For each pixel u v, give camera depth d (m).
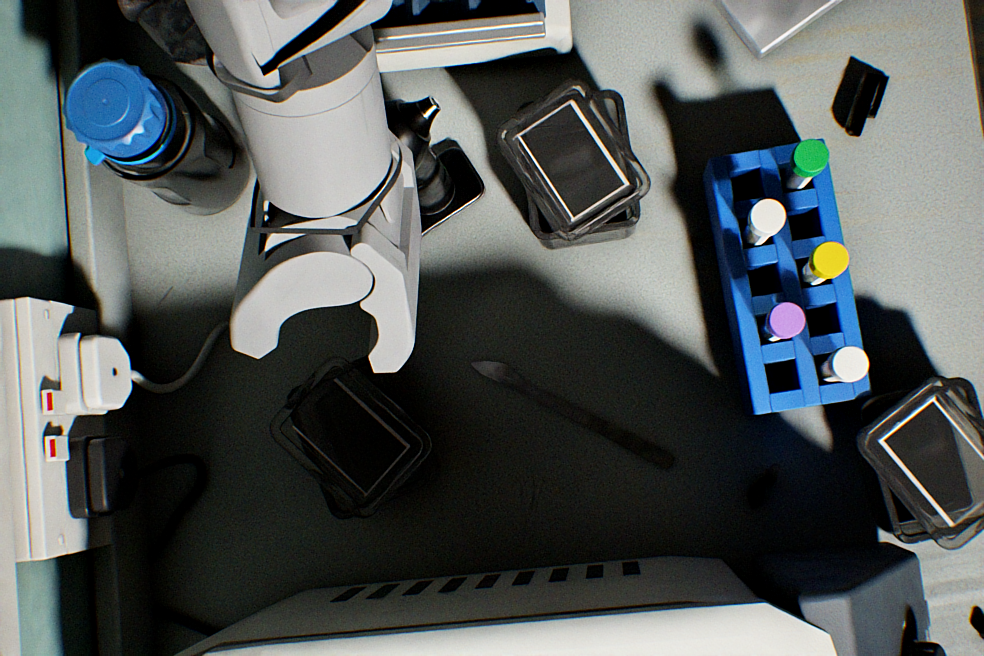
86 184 0.784
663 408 0.791
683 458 0.787
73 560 0.742
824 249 0.683
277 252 0.566
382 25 0.724
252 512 0.813
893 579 0.646
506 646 0.556
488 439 0.801
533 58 0.822
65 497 0.672
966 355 0.775
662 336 0.796
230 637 0.610
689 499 0.784
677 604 0.584
